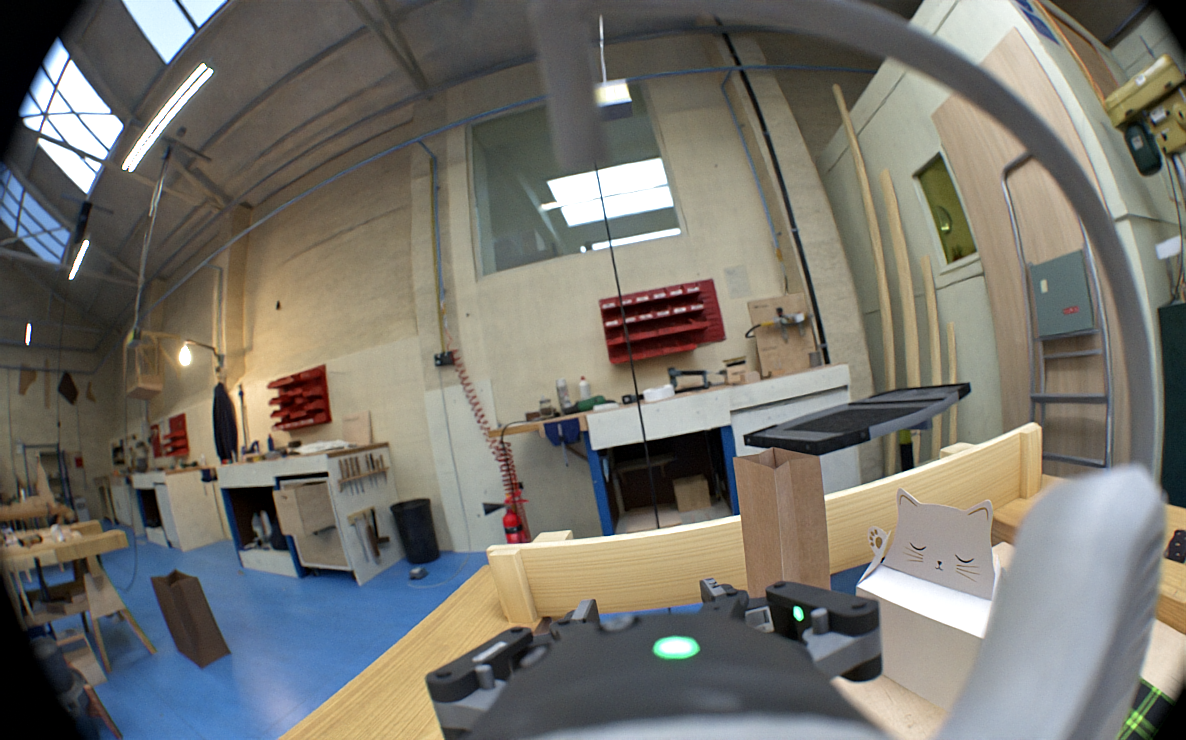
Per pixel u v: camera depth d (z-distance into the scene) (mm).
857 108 1874
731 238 2694
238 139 2583
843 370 1900
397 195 3255
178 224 3042
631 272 2738
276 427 2744
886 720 205
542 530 2706
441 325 2833
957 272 1484
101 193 1672
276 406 2957
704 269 2699
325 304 3271
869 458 2260
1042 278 864
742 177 2706
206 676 724
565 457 1882
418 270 2873
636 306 2657
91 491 2675
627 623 63
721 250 2696
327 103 2765
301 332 3286
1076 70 449
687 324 2667
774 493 280
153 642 720
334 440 2879
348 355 2897
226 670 836
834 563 460
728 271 2684
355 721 254
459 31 2568
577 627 121
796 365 2293
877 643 82
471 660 104
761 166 2506
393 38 2280
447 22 2446
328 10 1873
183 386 3501
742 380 2103
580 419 1948
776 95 2412
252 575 2040
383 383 2856
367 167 3313
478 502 2712
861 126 1902
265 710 701
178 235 3191
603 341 2731
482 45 2769
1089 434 698
